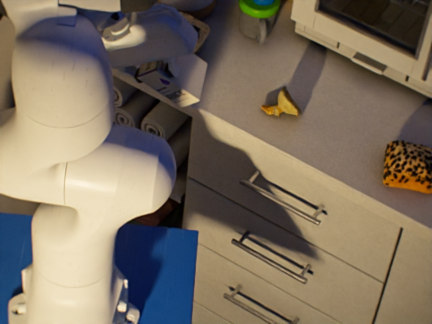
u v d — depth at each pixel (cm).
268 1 223.6
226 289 250.2
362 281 224.4
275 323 241.3
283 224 226.6
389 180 208.0
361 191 208.3
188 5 227.1
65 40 133.3
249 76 223.3
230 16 232.7
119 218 160.0
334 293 231.2
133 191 155.8
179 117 239.6
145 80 196.6
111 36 189.8
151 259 193.0
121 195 156.0
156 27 185.6
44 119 139.7
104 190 155.8
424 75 209.7
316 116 218.3
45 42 133.2
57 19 133.9
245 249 230.9
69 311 173.4
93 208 158.3
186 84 197.8
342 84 223.7
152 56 191.0
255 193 225.4
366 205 209.0
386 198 207.8
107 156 155.2
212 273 249.4
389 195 208.2
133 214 159.5
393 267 217.1
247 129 215.1
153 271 191.6
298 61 226.6
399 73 221.5
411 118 219.7
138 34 187.9
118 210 158.2
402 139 216.4
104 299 175.2
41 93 135.6
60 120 139.4
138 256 193.2
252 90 221.1
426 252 209.9
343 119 218.4
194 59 200.3
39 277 173.4
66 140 143.5
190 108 218.4
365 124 218.0
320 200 216.6
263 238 232.6
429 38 209.6
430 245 208.2
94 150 155.4
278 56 227.0
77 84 134.9
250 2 224.3
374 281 222.5
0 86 231.4
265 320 241.9
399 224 207.4
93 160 155.1
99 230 161.7
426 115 220.5
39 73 133.5
